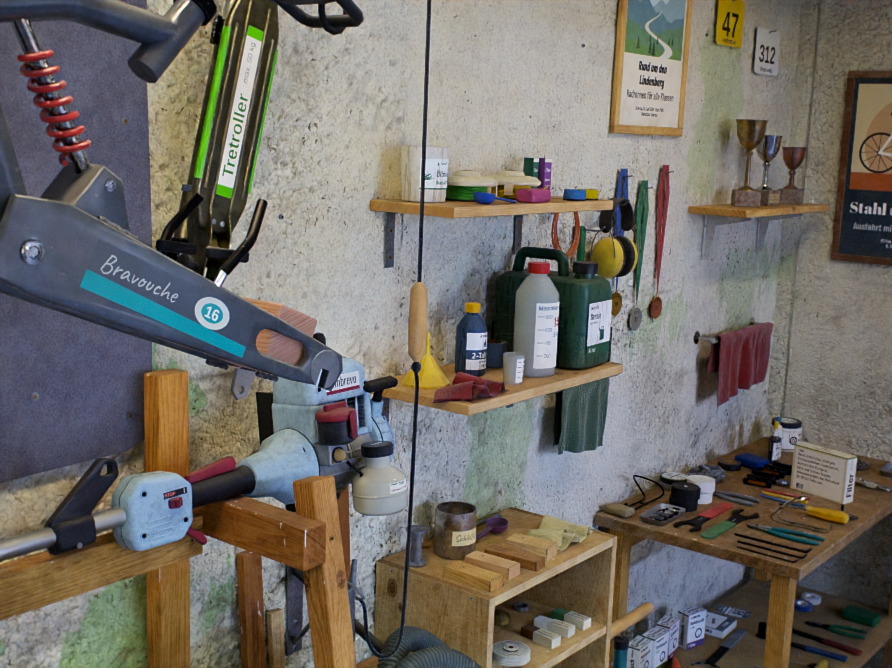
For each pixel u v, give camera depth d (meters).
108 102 1.633
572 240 2.694
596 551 2.400
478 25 2.301
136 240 1.050
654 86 2.881
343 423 1.698
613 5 2.698
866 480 3.300
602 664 2.505
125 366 1.719
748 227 3.486
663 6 2.858
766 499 3.122
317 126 1.981
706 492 3.054
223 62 1.633
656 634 3.100
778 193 3.312
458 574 2.176
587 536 2.455
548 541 2.341
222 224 1.671
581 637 2.423
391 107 2.129
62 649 1.712
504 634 2.423
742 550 2.722
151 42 1.082
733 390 3.370
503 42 2.375
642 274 2.991
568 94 2.596
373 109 2.089
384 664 1.679
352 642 1.619
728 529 2.862
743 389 3.622
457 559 2.289
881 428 3.567
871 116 3.467
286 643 2.091
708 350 3.373
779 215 3.493
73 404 1.655
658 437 3.196
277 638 2.047
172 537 1.555
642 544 3.203
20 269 0.966
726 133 3.275
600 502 2.978
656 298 3.043
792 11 3.526
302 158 1.963
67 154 1.041
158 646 1.765
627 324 2.963
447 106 2.258
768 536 2.827
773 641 2.703
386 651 1.694
